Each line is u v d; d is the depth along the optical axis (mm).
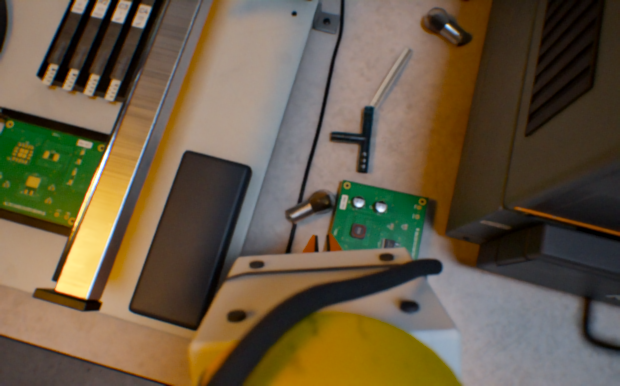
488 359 382
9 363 1241
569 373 379
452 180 420
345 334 94
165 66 289
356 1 468
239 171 388
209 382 74
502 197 278
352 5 467
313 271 163
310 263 179
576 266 264
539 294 395
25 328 393
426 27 459
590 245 262
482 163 335
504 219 294
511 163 276
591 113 196
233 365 77
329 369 81
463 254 404
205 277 366
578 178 202
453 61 450
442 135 431
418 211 398
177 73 293
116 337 391
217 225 376
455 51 452
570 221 259
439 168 423
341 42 457
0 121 401
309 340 92
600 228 258
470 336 387
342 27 456
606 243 262
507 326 388
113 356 387
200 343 122
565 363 381
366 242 392
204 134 415
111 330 392
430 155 426
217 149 412
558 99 232
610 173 187
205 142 413
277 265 179
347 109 439
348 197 403
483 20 460
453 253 404
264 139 413
